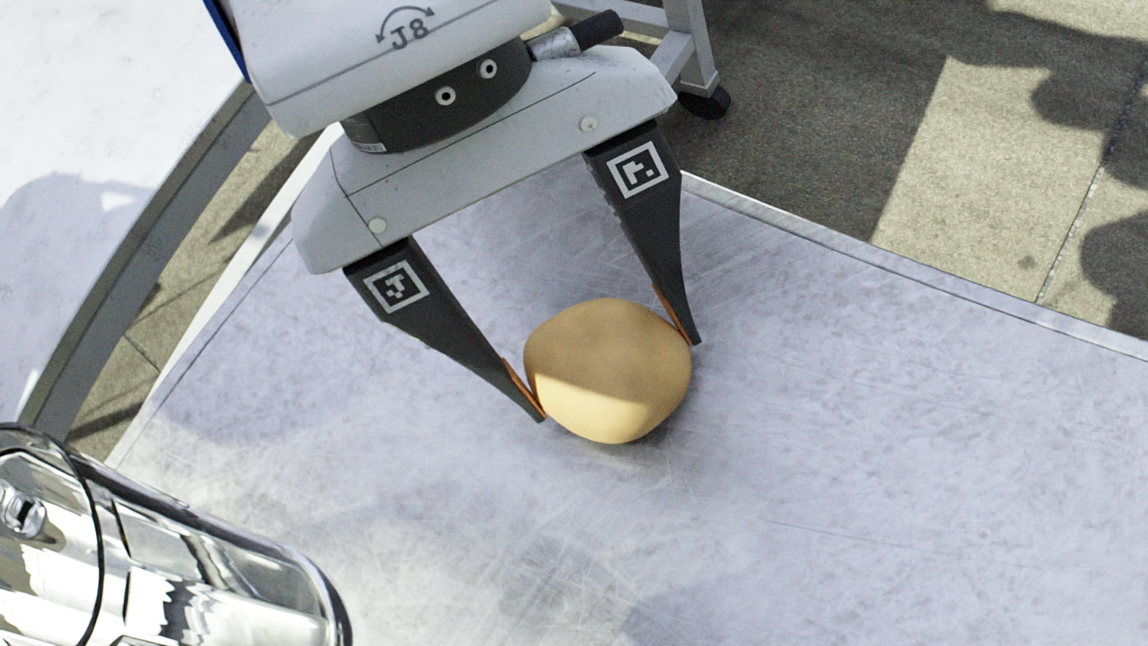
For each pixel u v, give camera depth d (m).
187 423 0.319
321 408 0.331
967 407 0.339
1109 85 1.399
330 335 0.355
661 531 0.306
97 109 0.493
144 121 0.487
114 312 0.426
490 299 0.371
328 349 0.350
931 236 1.233
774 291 0.375
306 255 0.245
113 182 0.454
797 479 0.321
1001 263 1.203
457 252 0.386
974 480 0.319
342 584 0.279
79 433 0.963
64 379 0.383
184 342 0.885
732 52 1.454
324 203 0.244
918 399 0.342
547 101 0.269
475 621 0.275
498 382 0.299
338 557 0.287
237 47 0.220
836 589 0.291
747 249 0.388
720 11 1.513
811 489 0.318
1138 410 0.335
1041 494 0.314
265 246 0.988
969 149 1.326
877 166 1.310
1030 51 1.447
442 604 0.279
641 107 0.285
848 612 0.285
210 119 0.490
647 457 0.326
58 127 0.483
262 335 0.352
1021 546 0.300
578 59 0.280
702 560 0.298
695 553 0.300
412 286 0.269
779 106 1.383
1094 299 1.162
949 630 0.279
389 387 0.341
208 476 0.303
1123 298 1.161
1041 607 0.283
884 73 1.422
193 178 0.484
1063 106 1.374
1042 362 0.351
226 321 0.356
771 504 0.314
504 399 0.340
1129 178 1.286
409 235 0.275
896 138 1.341
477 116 0.246
